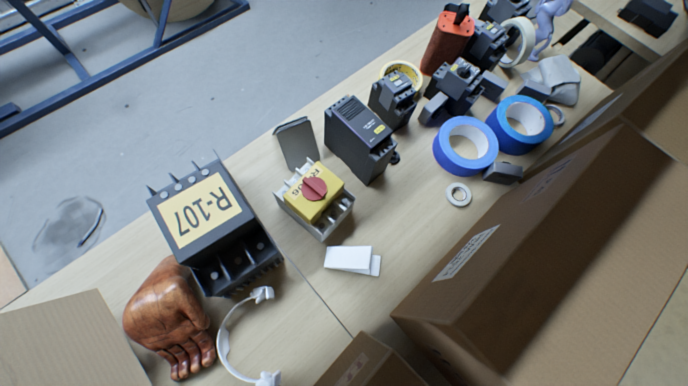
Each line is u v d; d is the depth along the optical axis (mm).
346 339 472
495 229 397
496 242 346
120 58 1530
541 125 591
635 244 290
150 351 452
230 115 1445
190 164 1342
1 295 1099
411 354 470
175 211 388
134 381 387
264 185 558
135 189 1286
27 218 1216
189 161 1347
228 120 1435
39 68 1481
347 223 541
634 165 323
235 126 1425
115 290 479
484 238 403
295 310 483
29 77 1459
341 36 1670
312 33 1666
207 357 434
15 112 1352
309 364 457
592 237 290
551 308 264
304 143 543
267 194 552
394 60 686
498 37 606
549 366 247
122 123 1397
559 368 247
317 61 1596
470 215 560
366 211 551
